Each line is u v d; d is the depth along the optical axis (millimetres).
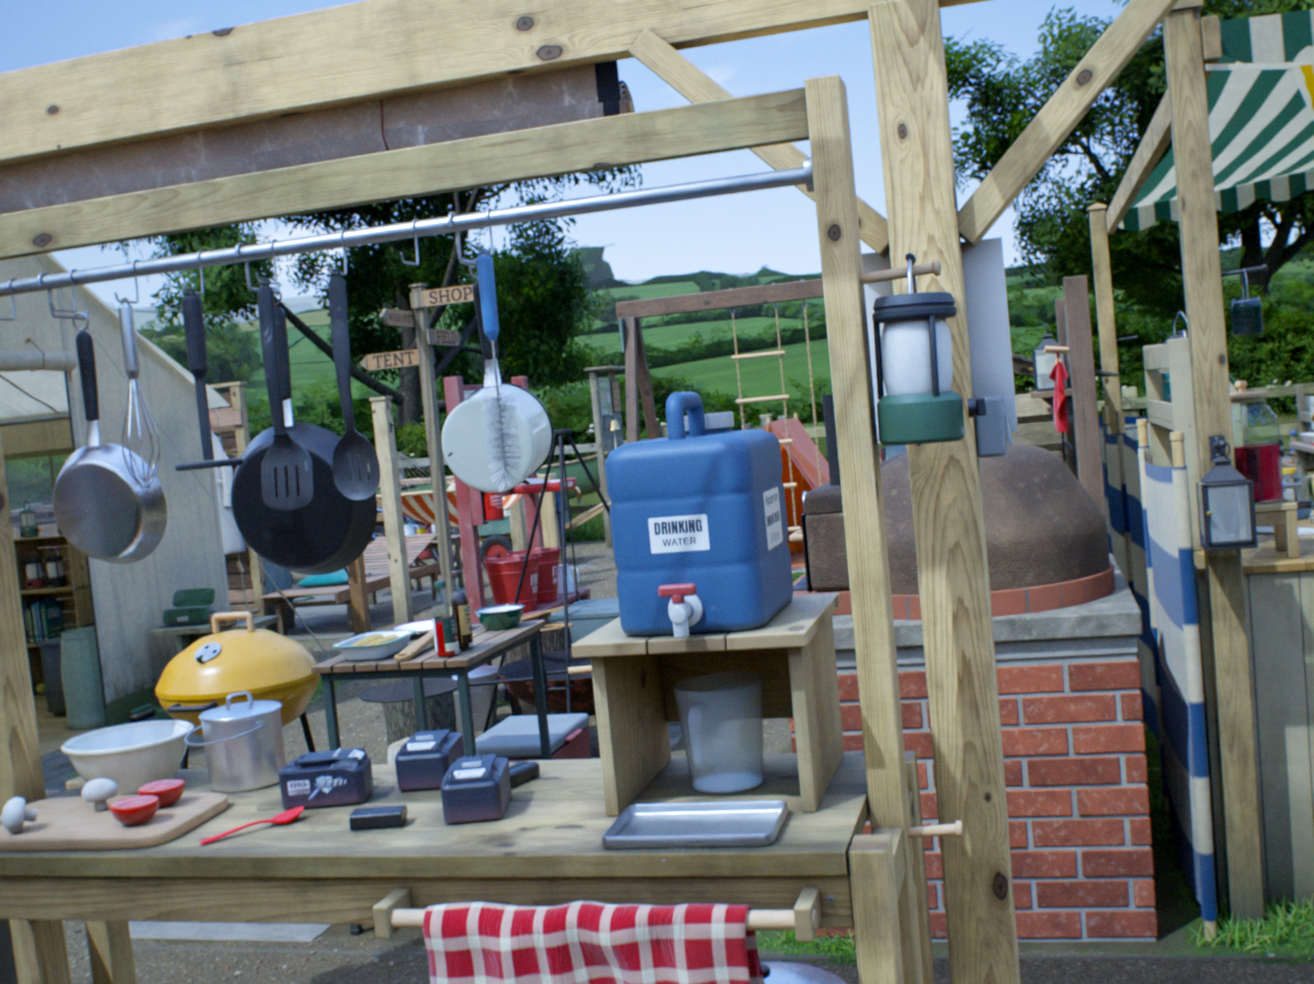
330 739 3800
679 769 2015
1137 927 3268
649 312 9602
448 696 5776
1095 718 3255
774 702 2012
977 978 1990
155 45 2259
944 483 1946
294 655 4098
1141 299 30189
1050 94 27027
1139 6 1864
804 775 1738
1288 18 3191
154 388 7706
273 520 2078
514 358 28957
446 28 2129
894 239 1937
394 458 9570
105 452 2148
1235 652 3221
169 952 3819
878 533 1756
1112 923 3282
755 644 1705
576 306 28863
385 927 1674
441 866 1710
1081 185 25605
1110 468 5551
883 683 1769
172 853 1822
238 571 10127
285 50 2201
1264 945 3169
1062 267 26648
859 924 1587
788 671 2003
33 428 8534
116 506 2142
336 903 1765
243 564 10112
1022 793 3312
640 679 1948
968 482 1938
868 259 2043
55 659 7536
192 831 1922
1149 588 4164
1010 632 3268
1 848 1898
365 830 1851
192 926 4006
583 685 5390
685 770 2006
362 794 1983
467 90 2184
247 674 3967
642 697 1951
